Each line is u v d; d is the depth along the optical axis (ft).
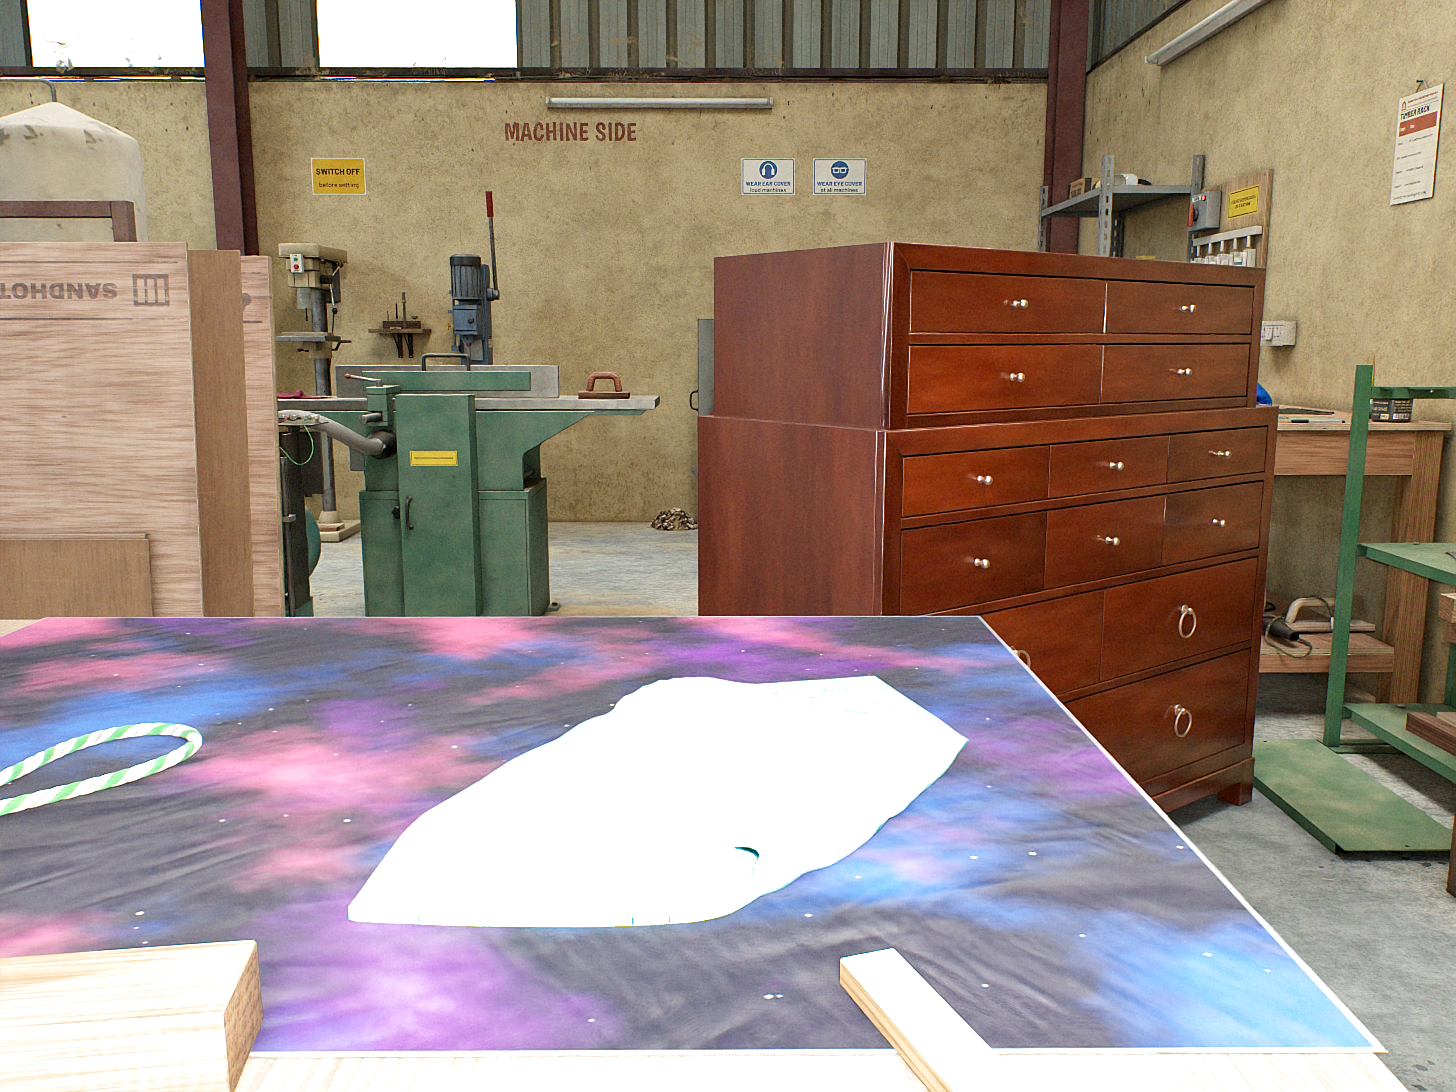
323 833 2.105
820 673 3.114
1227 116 15.224
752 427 7.111
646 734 2.263
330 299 21.550
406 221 22.072
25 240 10.372
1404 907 7.449
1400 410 10.611
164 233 22.074
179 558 8.409
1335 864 8.059
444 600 13.746
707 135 21.856
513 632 3.549
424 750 2.530
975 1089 1.322
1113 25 20.719
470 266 20.338
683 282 22.298
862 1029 1.507
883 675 3.095
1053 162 21.947
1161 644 8.130
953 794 2.286
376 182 21.950
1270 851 8.264
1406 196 11.224
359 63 21.997
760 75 21.827
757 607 7.253
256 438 9.726
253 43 21.837
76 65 21.877
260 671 3.132
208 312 8.971
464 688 2.980
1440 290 10.720
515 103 21.735
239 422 9.052
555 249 22.178
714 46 21.950
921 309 6.435
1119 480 7.578
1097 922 1.784
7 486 8.350
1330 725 10.290
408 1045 1.473
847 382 6.618
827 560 6.706
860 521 6.462
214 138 21.139
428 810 2.208
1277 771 9.536
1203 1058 1.452
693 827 2.097
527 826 2.084
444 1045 1.473
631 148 21.884
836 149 21.916
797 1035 1.494
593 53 21.999
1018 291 6.900
